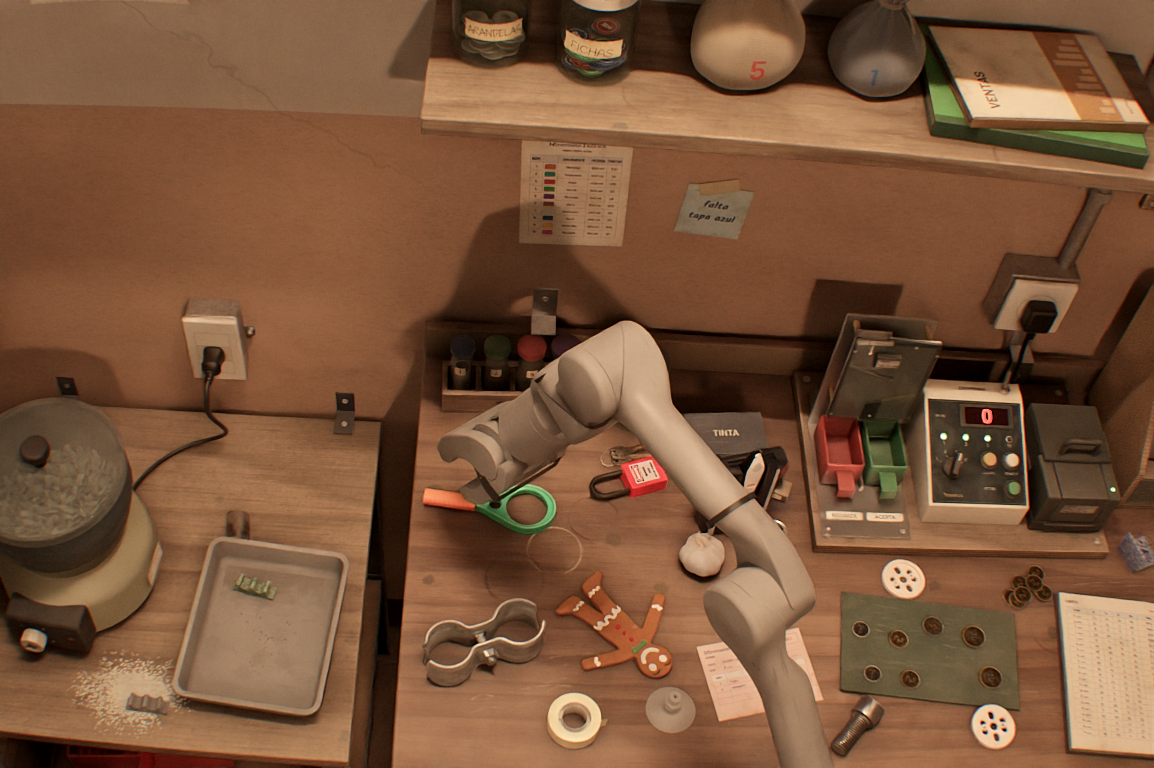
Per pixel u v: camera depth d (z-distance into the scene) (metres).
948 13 1.252
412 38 1.278
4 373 1.689
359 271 1.543
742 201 1.456
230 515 1.608
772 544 1.029
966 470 1.501
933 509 1.491
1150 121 1.212
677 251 1.521
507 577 1.440
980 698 1.392
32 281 1.547
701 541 1.436
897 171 1.421
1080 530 1.523
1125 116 1.161
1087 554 1.514
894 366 1.428
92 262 1.523
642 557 1.472
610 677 1.376
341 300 1.583
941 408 1.521
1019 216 1.474
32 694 1.452
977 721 1.370
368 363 1.679
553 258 1.529
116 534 1.426
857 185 1.438
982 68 1.179
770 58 1.126
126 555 1.484
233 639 1.526
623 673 1.380
